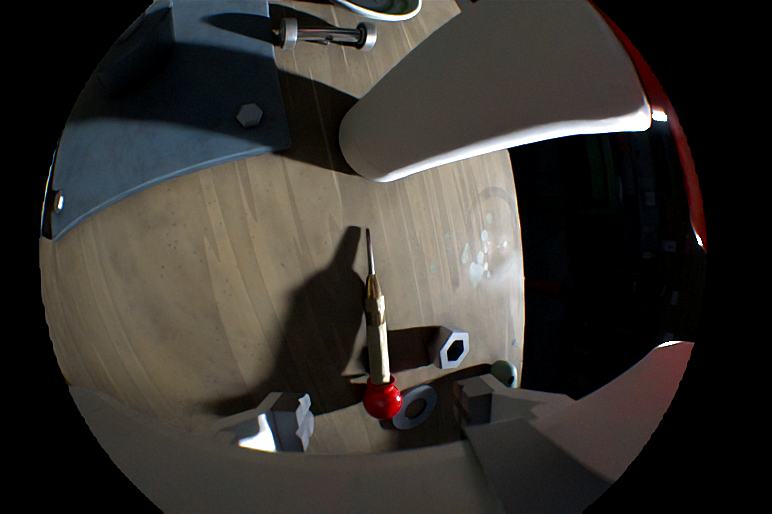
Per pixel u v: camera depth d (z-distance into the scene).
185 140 0.097
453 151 0.089
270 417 0.066
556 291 1.139
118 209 0.090
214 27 0.089
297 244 0.140
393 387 0.160
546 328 2.164
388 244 0.167
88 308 0.079
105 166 0.075
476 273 0.211
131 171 0.085
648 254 1.458
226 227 0.121
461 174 0.192
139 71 0.064
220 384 0.124
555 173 1.991
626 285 1.816
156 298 0.105
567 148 2.155
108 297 0.089
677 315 1.179
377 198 0.160
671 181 1.040
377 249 0.164
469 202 0.199
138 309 0.099
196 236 0.114
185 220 0.110
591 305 2.168
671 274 1.315
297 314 0.144
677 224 1.150
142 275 0.100
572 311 2.403
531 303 1.922
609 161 0.663
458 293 0.202
